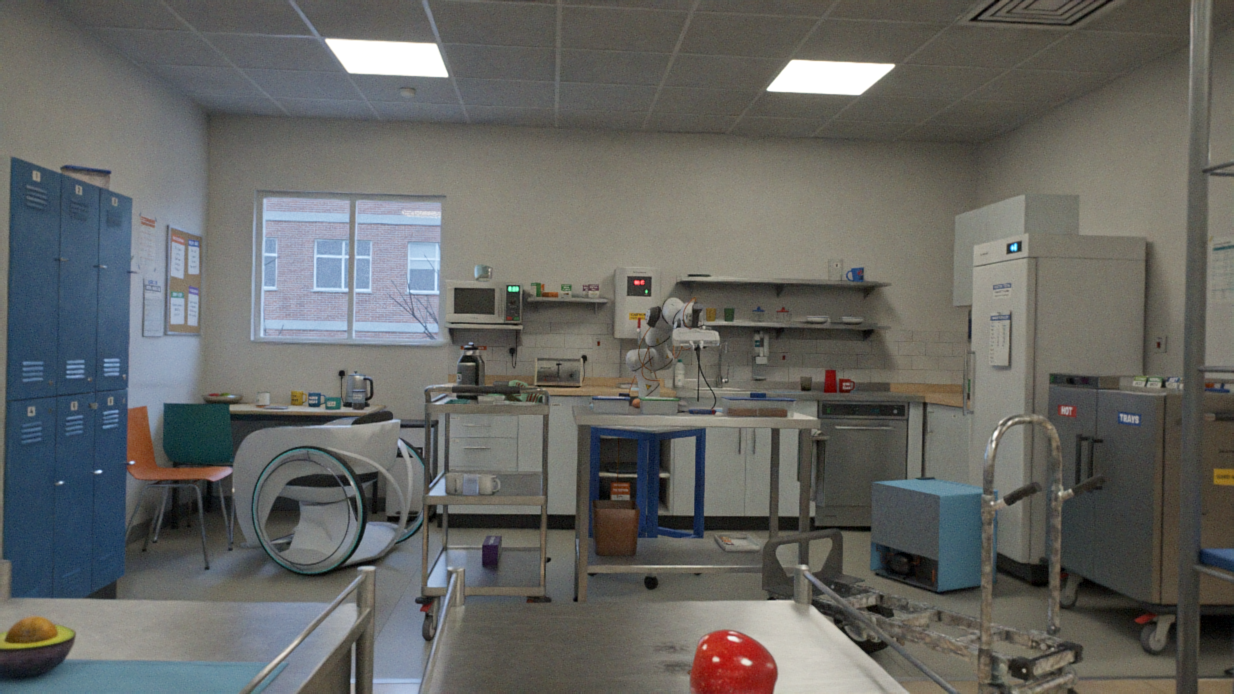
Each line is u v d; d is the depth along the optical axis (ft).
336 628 3.315
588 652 3.115
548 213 20.974
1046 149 18.691
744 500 19.328
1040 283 15.202
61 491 11.640
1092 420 13.060
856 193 21.490
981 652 8.908
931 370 21.620
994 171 20.879
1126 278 15.309
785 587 11.342
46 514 11.303
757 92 17.746
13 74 12.977
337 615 3.471
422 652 11.389
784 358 21.312
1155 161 15.292
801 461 12.372
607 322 21.079
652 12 13.629
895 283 21.565
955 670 11.167
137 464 15.653
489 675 2.879
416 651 11.421
